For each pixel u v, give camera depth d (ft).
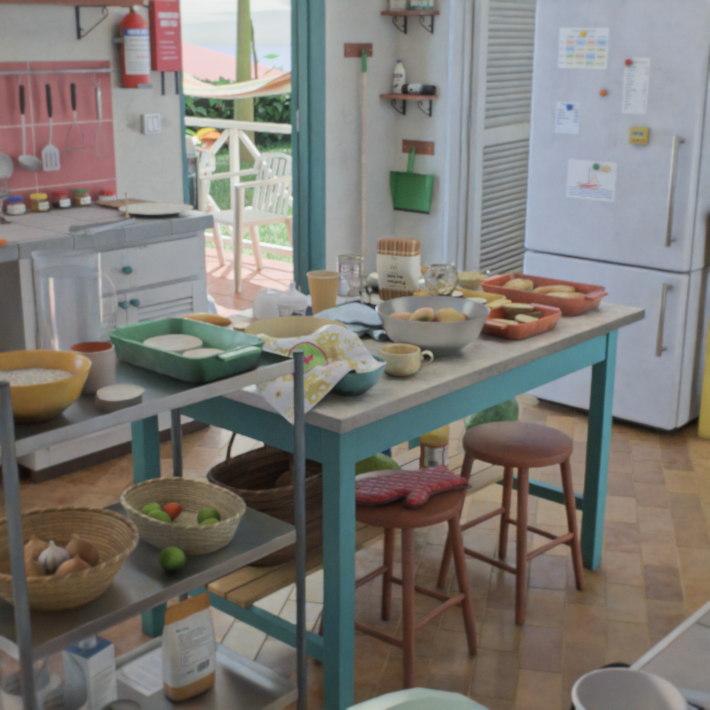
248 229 23.914
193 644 7.510
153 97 15.000
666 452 13.692
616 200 13.849
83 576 6.237
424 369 8.199
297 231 18.354
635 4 13.163
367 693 8.646
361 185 18.301
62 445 12.668
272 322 8.388
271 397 7.519
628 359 14.190
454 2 17.583
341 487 7.515
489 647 9.305
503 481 10.527
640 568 10.700
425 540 11.281
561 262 14.562
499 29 18.671
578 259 14.412
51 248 11.952
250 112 44.588
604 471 10.429
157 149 15.213
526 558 9.626
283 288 22.466
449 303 9.016
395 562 10.810
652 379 14.020
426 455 10.377
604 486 10.488
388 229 19.256
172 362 6.726
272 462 9.803
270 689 7.709
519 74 19.513
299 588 7.383
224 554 7.086
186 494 7.671
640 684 2.701
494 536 11.369
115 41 14.272
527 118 20.204
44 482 12.687
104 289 12.707
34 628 6.193
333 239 18.241
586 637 9.465
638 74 13.315
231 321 9.132
